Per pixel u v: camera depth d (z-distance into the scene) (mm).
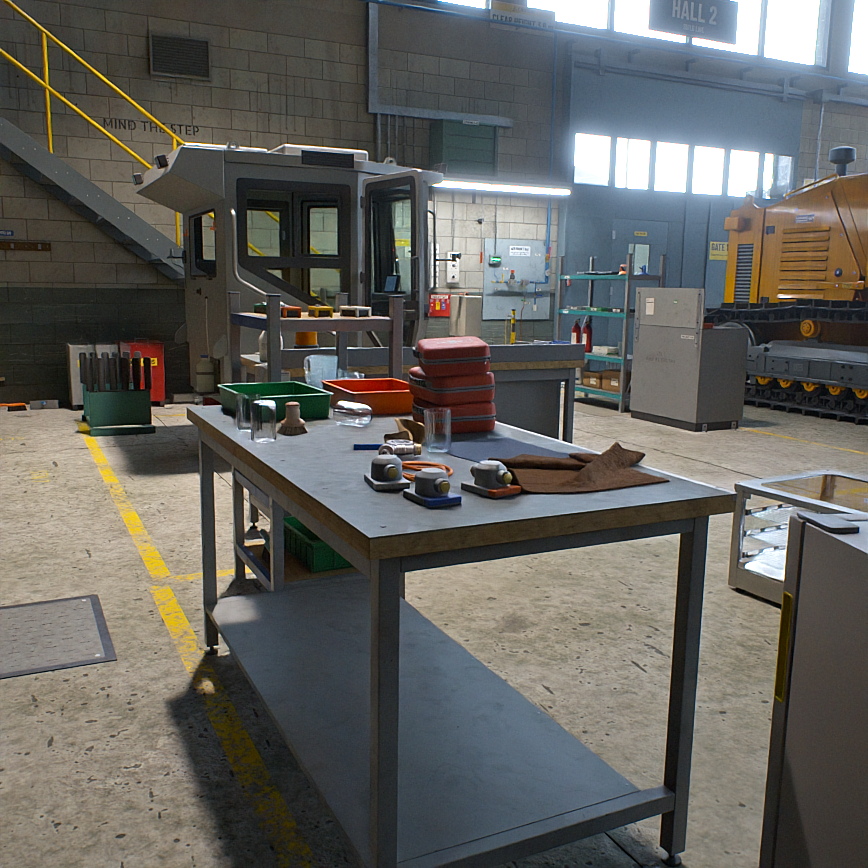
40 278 8489
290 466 1942
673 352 7769
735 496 1755
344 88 9493
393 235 7057
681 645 1814
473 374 2399
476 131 9813
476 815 1771
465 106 10146
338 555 3323
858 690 1344
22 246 8359
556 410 4492
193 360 6695
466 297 6405
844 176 8767
